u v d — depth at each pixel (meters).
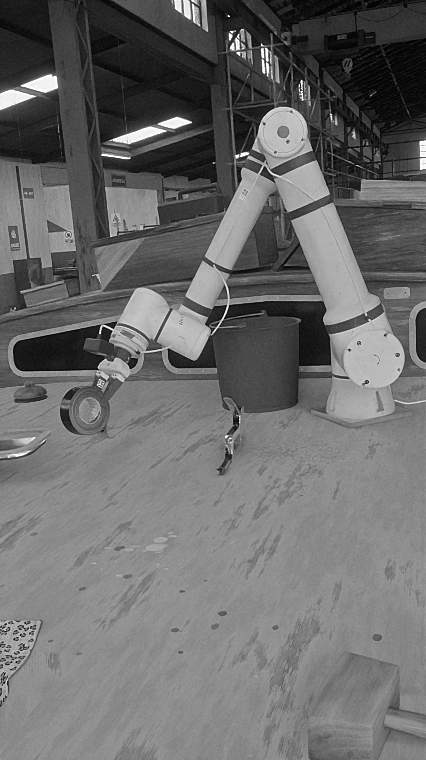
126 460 1.990
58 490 1.797
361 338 1.936
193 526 1.518
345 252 1.931
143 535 1.493
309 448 1.968
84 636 1.135
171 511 1.607
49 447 2.171
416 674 0.982
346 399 2.175
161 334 1.999
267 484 1.725
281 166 1.891
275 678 0.994
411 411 2.200
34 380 3.163
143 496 1.711
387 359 1.945
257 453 1.960
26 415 2.591
